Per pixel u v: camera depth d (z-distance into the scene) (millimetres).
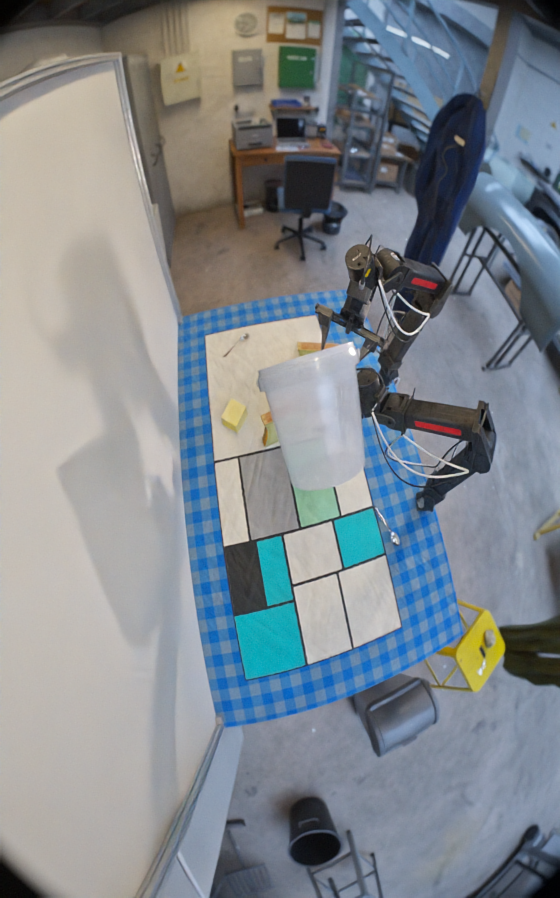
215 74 1487
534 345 2326
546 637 757
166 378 841
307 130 2092
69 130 213
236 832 844
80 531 290
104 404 411
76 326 327
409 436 953
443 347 2126
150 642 406
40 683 140
